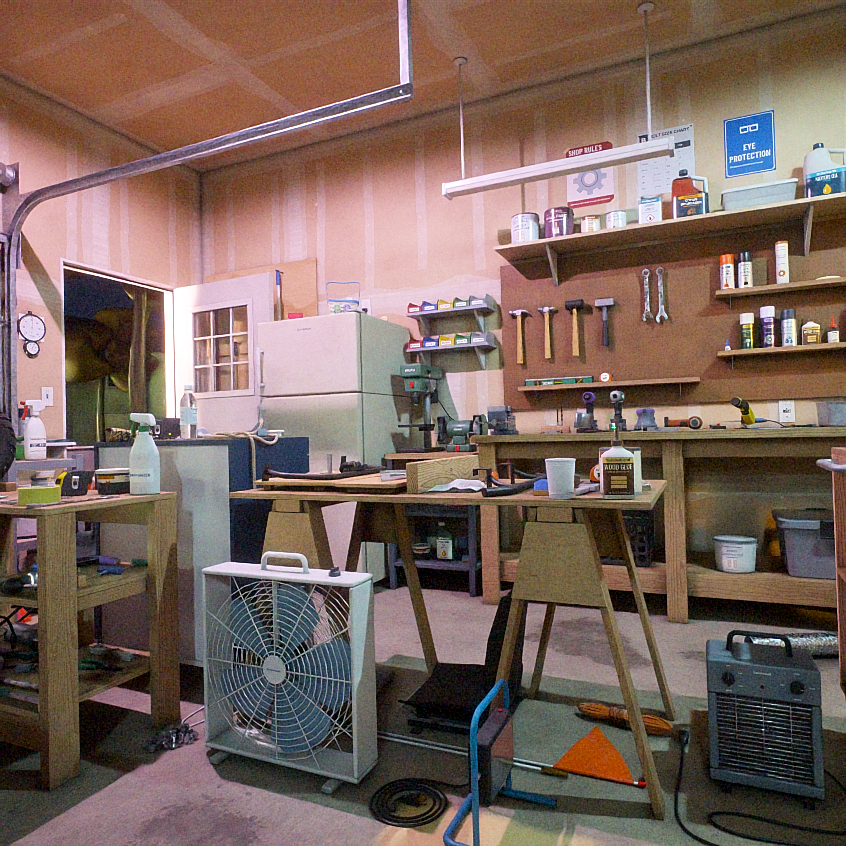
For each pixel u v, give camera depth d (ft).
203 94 12.409
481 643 8.785
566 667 7.825
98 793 5.313
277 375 12.071
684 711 6.542
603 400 11.779
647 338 11.452
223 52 11.068
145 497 6.359
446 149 13.226
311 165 14.673
